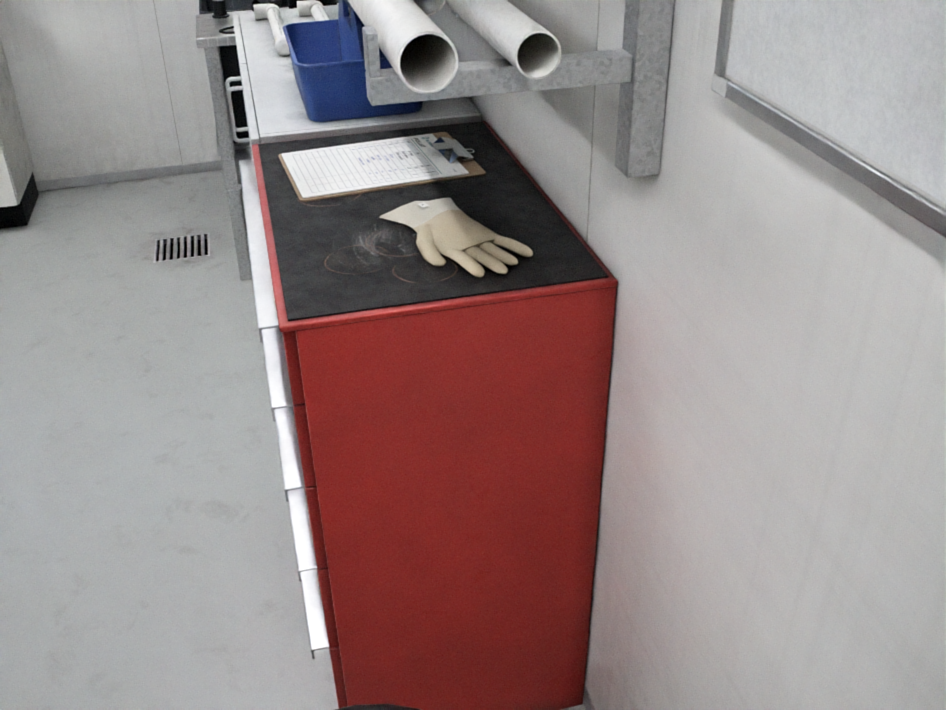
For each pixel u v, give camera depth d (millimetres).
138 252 3393
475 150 1668
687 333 1076
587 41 1244
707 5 915
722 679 1114
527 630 1586
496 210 1445
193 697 1763
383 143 1692
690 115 988
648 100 1031
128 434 2468
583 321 1277
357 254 1325
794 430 875
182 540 2127
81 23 3620
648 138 1055
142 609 1952
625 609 1433
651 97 1030
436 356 1249
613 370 1335
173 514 2201
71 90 3741
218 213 3672
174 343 2853
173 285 3171
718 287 984
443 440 1326
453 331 1235
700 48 943
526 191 1506
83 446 2427
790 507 902
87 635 1893
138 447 2420
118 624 1917
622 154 1077
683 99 998
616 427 1357
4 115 3469
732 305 960
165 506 2225
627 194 1190
